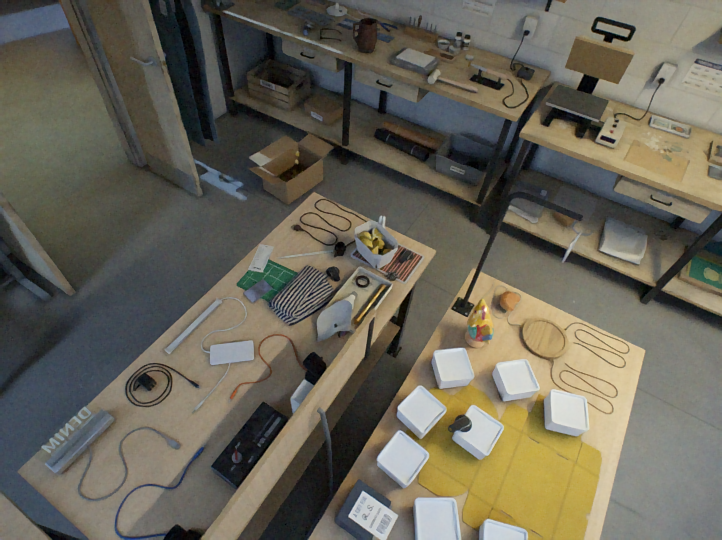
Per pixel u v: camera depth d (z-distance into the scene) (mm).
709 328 2801
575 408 1449
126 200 3251
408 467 1313
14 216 2203
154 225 3112
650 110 2744
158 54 2478
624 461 2268
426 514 1239
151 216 3164
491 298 1792
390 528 1205
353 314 1710
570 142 2504
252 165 3564
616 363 1637
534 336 1677
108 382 2393
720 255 2939
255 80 3701
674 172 2379
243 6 3281
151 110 2880
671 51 2500
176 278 2840
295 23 3150
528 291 2913
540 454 1418
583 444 1444
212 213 3212
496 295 1803
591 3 2554
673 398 2495
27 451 2159
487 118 3352
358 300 1751
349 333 1661
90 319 2626
